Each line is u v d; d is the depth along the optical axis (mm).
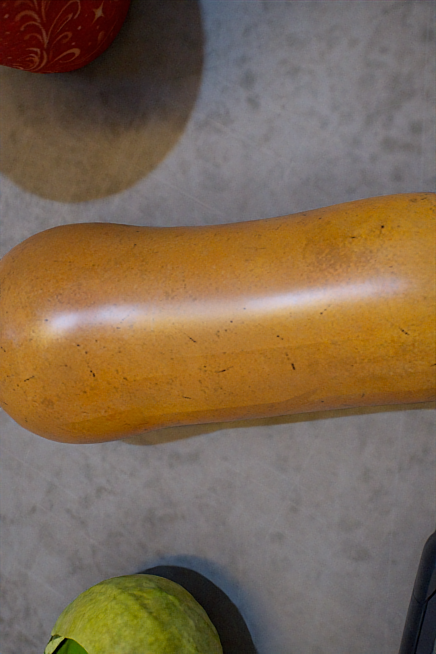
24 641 255
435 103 190
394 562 206
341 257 157
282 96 203
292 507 215
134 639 188
